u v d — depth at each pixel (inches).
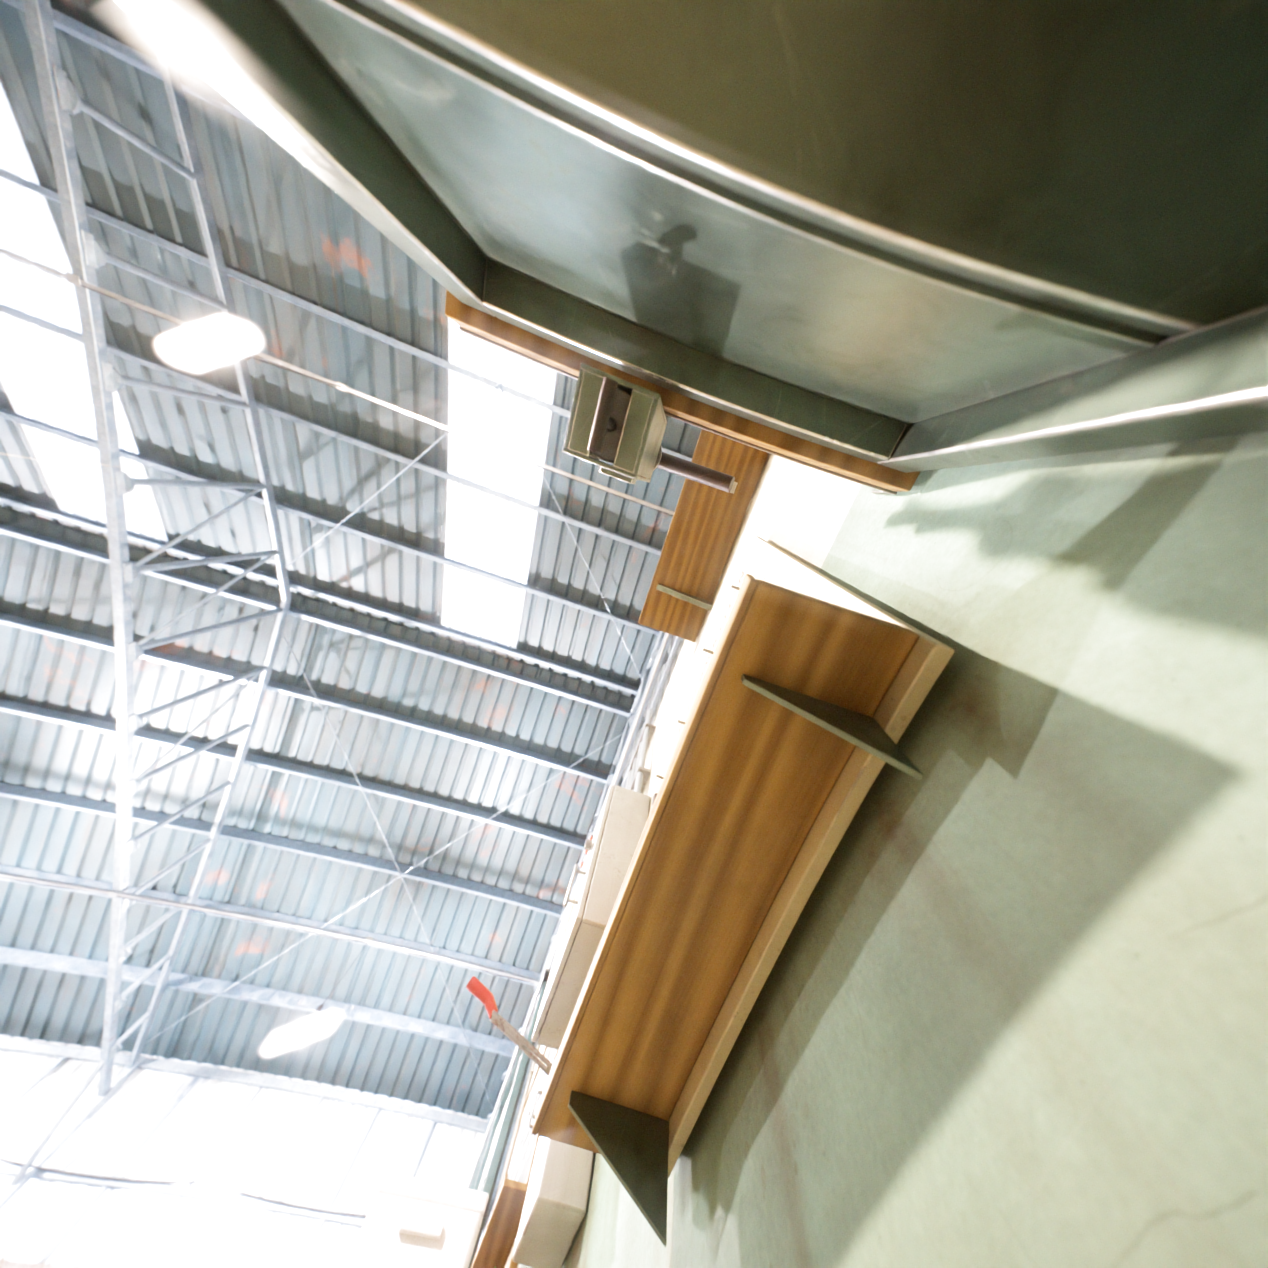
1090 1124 9.20
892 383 15.26
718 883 18.85
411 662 229.36
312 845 238.91
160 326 173.07
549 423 170.10
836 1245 13.94
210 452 193.34
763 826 17.82
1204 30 8.26
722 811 17.72
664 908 19.43
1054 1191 9.50
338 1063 256.22
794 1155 16.42
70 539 219.75
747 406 19.17
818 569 30.60
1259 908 7.98
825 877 18.68
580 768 234.87
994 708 13.39
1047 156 8.70
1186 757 9.27
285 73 10.28
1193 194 8.81
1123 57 8.35
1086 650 11.57
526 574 203.10
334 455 187.18
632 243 12.32
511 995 252.81
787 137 8.73
